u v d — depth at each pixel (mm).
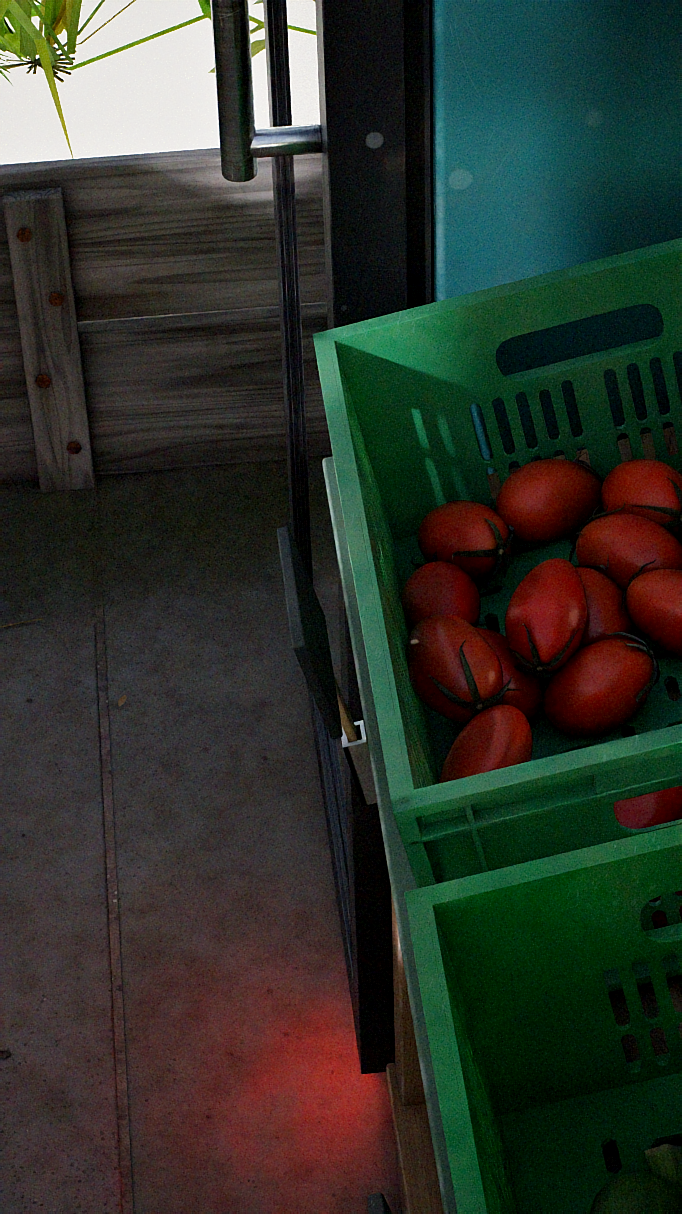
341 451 1421
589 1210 1206
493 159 1528
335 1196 2099
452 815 1224
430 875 1236
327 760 2247
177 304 2716
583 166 1538
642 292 1502
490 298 1495
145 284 2696
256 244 2679
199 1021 2246
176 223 2653
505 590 1542
